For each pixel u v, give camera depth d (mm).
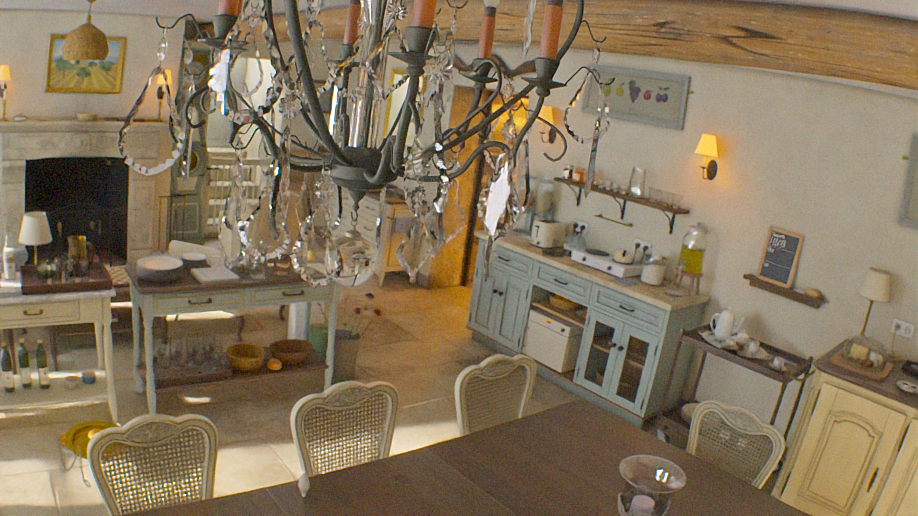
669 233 4339
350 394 2152
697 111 4115
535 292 4765
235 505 1661
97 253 5645
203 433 1809
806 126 3505
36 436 2789
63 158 5559
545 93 860
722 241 4025
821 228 3469
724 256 4017
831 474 2742
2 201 4726
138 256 5736
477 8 2965
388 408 2278
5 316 2581
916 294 2983
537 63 852
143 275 3173
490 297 5075
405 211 6316
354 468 1971
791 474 2922
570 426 2449
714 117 4016
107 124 5085
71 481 2538
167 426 1718
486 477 2027
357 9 1103
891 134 3065
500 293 4934
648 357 3954
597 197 4827
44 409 3058
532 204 5269
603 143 4755
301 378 4158
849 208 3315
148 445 1687
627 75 4528
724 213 4004
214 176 7726
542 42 848
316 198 7848
